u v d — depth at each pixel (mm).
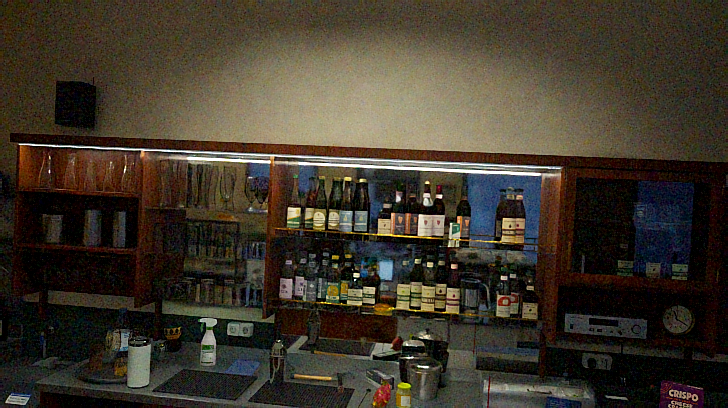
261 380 2706
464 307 2697
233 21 3014
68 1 3149
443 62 2860
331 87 2943
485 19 2828
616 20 2740
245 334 2976
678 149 2707
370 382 2748
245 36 3006
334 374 2822
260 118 2999
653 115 2721
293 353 2967
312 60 2956
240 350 3008
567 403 2312
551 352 2801
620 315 2537
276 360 2563
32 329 3202
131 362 2493
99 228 2958
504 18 2815
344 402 2468
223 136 3029
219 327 3044
